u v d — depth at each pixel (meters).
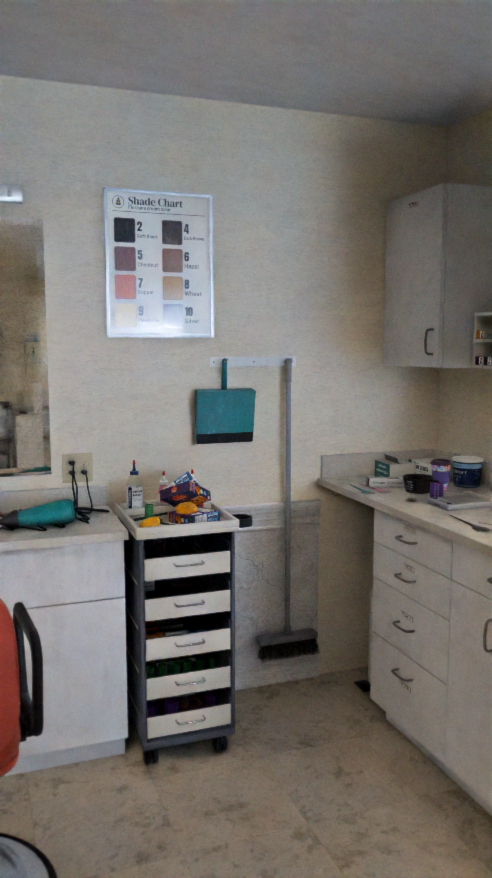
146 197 2.840
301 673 3.317
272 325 3.082
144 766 2.630
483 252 2.887
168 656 2.562
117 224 2.815
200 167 2.901
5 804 2.414
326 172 3.084
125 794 2.467
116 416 2.905
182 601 2.556
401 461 3.213
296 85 2.725
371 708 3.047
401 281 3.097
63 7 2.091
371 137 3.134
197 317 2.965
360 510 3.331
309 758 2.681
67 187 2.742
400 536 2.644
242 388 3.032
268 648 3.169
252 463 3.125
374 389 3.282
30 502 2.811
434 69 2.565
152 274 2.883
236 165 2.950
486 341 2.791
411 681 2.619
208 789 2.495
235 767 2.624
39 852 2.157
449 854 2.179
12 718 1.694
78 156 2.742
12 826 2.304
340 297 3.173
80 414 2.856
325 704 3.081
